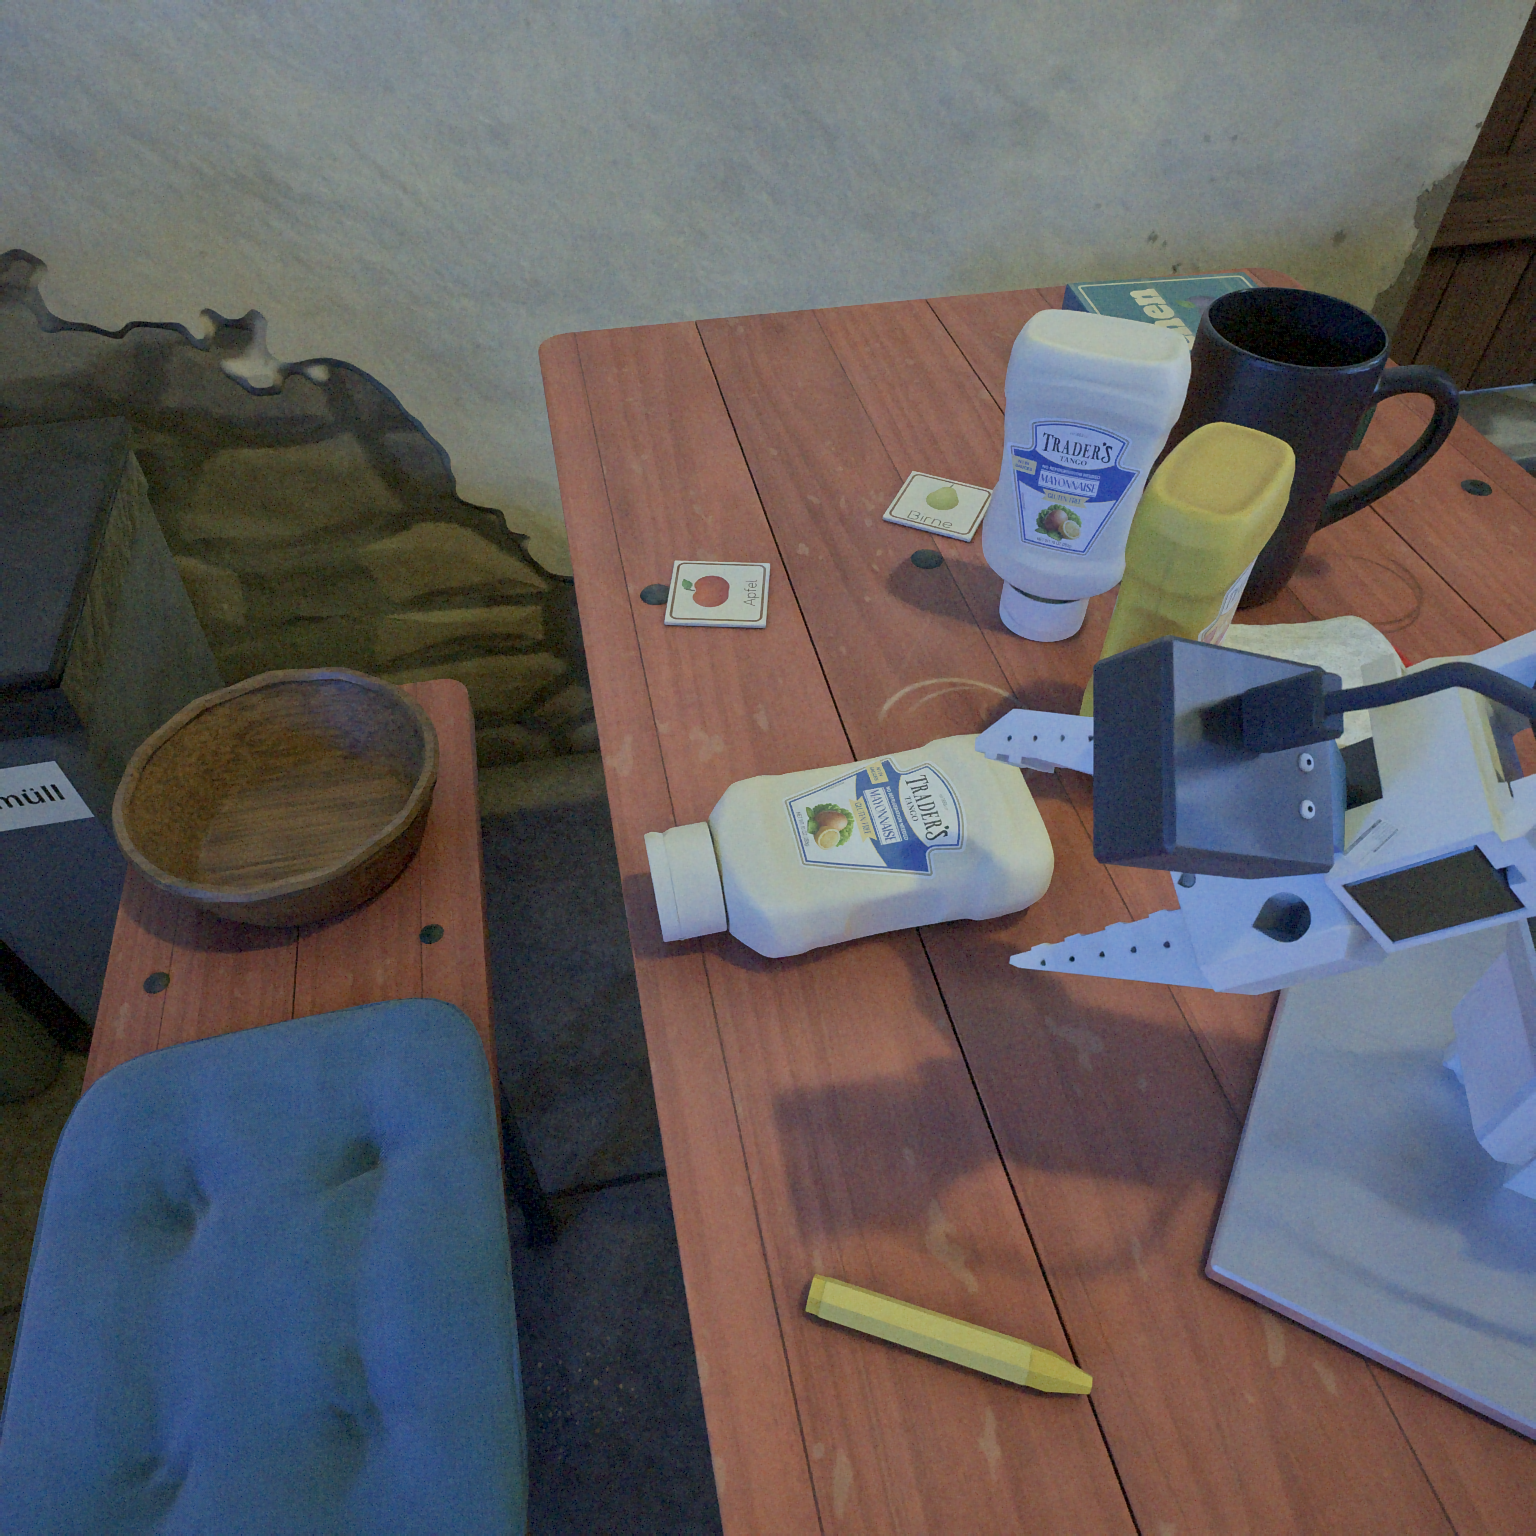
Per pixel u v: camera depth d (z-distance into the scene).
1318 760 0.221
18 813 0.911
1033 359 0.451
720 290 1.127
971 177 1.100
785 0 0.956
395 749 0.858
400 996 0.743
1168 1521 0.302
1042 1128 0.377
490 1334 0.582
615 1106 1.203
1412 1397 0.322
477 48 0.933
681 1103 0.383
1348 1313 0.329
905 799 0.418
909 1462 0.311
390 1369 0.566
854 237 1.117
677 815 0.470
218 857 0.813
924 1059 0.394
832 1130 0.376
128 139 0.925
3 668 0.811
